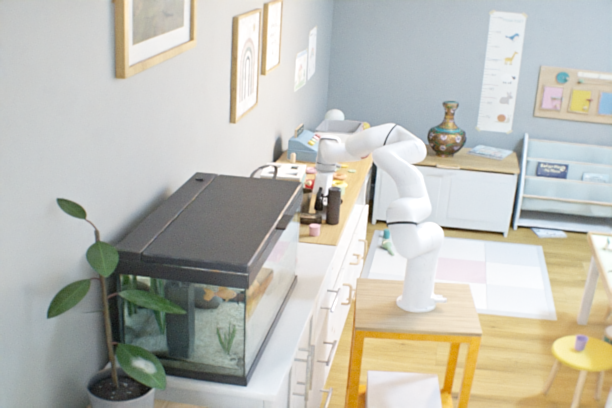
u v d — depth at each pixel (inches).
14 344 57.75
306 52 162.85
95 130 68.06
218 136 106.99
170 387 73.71
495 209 184.40
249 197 83.22
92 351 72.96
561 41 184.06
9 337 56.89
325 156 108.74
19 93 54.28
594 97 187.32
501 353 135.11
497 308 150.94
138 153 78.95
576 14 180.83
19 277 57.65
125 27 68.63
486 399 121.25
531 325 145.23
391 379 109.71
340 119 184.56
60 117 61.15
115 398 65.02
